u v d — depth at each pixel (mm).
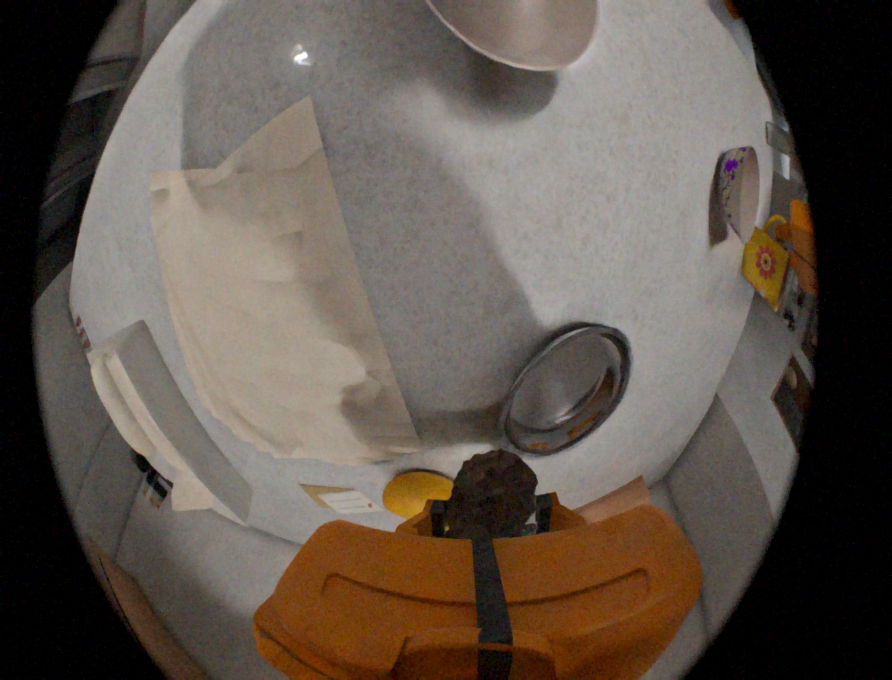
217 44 92
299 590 66
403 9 103
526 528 424
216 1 70
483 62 118
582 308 193
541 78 119
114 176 108
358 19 104
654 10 64
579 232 164
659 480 485
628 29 85
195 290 183
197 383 253
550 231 166
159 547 372
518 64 82
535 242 170
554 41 89
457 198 158
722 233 142
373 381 222
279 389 234
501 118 134
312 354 212
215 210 150
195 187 140
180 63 86
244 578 451
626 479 398
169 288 182
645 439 318
